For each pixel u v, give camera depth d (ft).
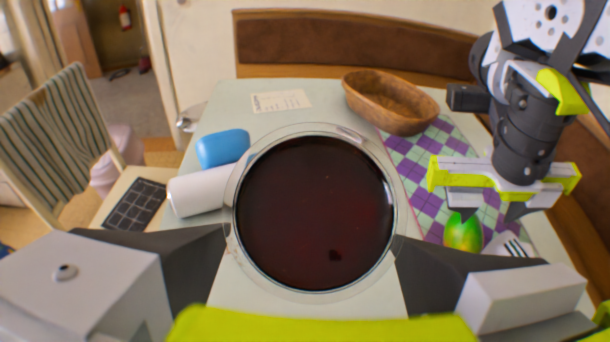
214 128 1.991
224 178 1.342
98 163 3.170
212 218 1.413
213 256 0.304
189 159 1.734
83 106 2.205
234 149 1.421
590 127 2.121
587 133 2.108
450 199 0.843
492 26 3.774
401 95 2.315
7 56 3.035
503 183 0.702
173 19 3.610
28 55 3.350
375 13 3.771
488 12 3.617
